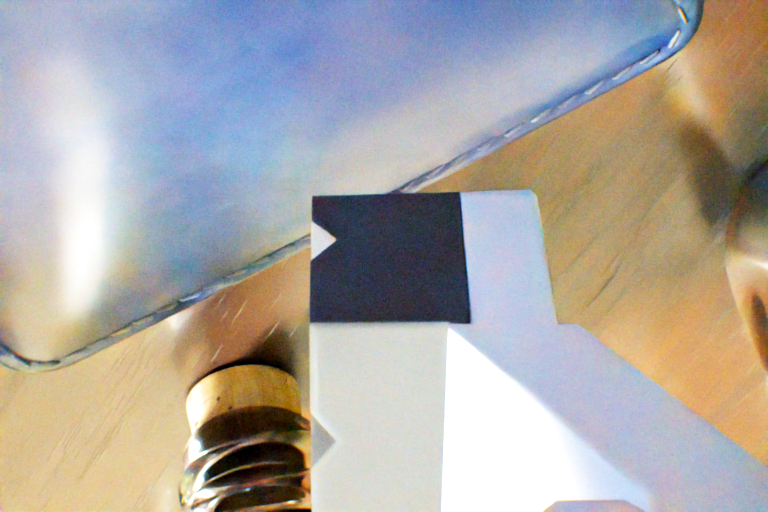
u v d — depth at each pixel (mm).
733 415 280
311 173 202
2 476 261
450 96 197
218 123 193
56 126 189
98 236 202
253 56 187
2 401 249
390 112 197
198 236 206
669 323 262
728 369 272
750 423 283
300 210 206
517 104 201
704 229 249
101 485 266
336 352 114
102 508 270
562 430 104
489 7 189
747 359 271
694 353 268
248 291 242
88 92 187
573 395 106
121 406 254
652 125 233
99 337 217
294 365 254
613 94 228
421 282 116
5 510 266
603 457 101
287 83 191
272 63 188
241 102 192
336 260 118
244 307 244
